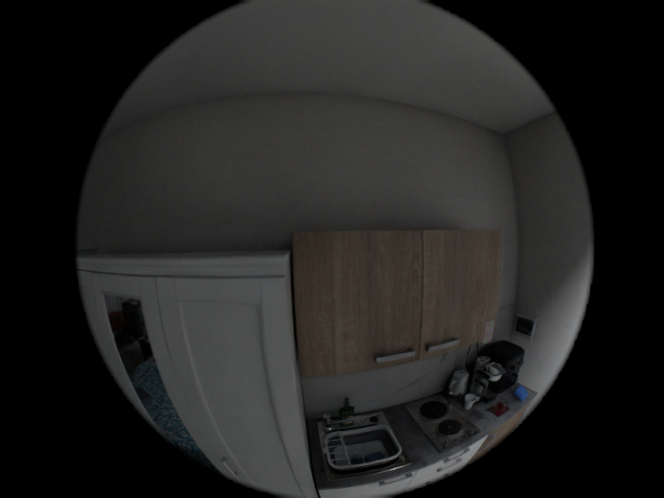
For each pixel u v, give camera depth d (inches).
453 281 33.30
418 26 20.33
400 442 31.32
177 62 22.13
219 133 39.04
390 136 44.91
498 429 26.76
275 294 20.73
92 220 32.35
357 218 43.68
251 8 15.41
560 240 35.48
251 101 39.99
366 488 21.40
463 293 33.71
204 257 20.08
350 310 30.51
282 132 41.22
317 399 41.95
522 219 49.74
